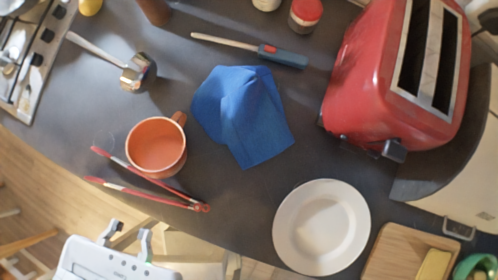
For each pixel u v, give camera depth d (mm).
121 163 383
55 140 406
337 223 394
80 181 1307
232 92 368
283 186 403
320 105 408
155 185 403
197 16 415
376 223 399
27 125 408
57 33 410
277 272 1286
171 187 388
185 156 360
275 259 397
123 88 349
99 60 413
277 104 404
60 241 1290
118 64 406
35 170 1310
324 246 393
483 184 254
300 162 404
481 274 346
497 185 248
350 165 404
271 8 404
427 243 385
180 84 410
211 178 403
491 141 229
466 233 397
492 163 237
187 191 402
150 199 402
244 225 400
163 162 376
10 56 392
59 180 1307
